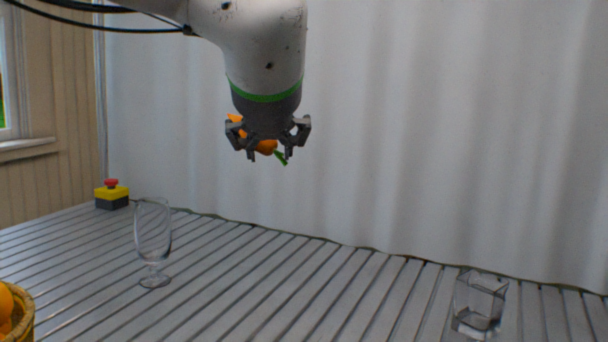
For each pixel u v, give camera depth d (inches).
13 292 23.92
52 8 78.55
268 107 24.16
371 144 43.12
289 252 43.36
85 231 45.73
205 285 36.54
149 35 51.11
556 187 37.46
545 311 34.62
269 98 23.40
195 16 20.80
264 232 48.57
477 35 37.60
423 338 30.70
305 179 46.44
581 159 36.55
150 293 34.74
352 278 39.23
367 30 40.92
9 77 74.51
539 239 38.83
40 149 78.68
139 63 52.07
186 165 52.87
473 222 41.17
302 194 46.94
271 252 43.20
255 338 29.91
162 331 30.07
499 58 37.42
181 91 50.82
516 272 40.05
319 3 42.10
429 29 39.14
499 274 52.96
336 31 42.39
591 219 37.34
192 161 51.98
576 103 35.67
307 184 46.46
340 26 42.19
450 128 40.13
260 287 36.58
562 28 35.30
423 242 43.15
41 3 75.58
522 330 32.29
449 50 39.06
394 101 41.55
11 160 75.77
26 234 44.34
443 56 39.37
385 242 44.05
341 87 43.31
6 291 21.06
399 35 40.31
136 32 20.35
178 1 20.70
